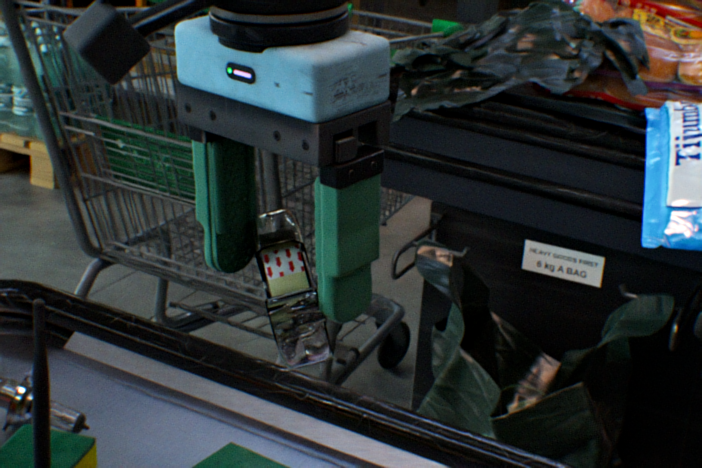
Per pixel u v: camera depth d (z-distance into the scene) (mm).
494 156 1867
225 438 912
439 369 1812
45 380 701
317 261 552
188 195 2150
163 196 2160
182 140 2064
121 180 2210
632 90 1853
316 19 515
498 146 1859
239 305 2770
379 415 901
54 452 831
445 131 1903
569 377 1860
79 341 1033
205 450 893
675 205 1552
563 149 1794
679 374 1856
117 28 478
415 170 1959
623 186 1764
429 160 1923
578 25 1913
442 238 1972
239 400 957
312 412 927
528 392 1933
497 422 1686
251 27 511
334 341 2363
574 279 1888
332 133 517
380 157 540
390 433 894
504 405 1929
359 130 547
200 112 561
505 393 1930
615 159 1753
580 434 1709
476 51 1855
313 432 922
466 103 1850
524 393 1934
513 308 1951
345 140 522
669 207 1552
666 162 1600
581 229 1825
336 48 511
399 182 1982
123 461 870
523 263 1919
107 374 990
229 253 609
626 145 1736
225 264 610
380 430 898
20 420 914
